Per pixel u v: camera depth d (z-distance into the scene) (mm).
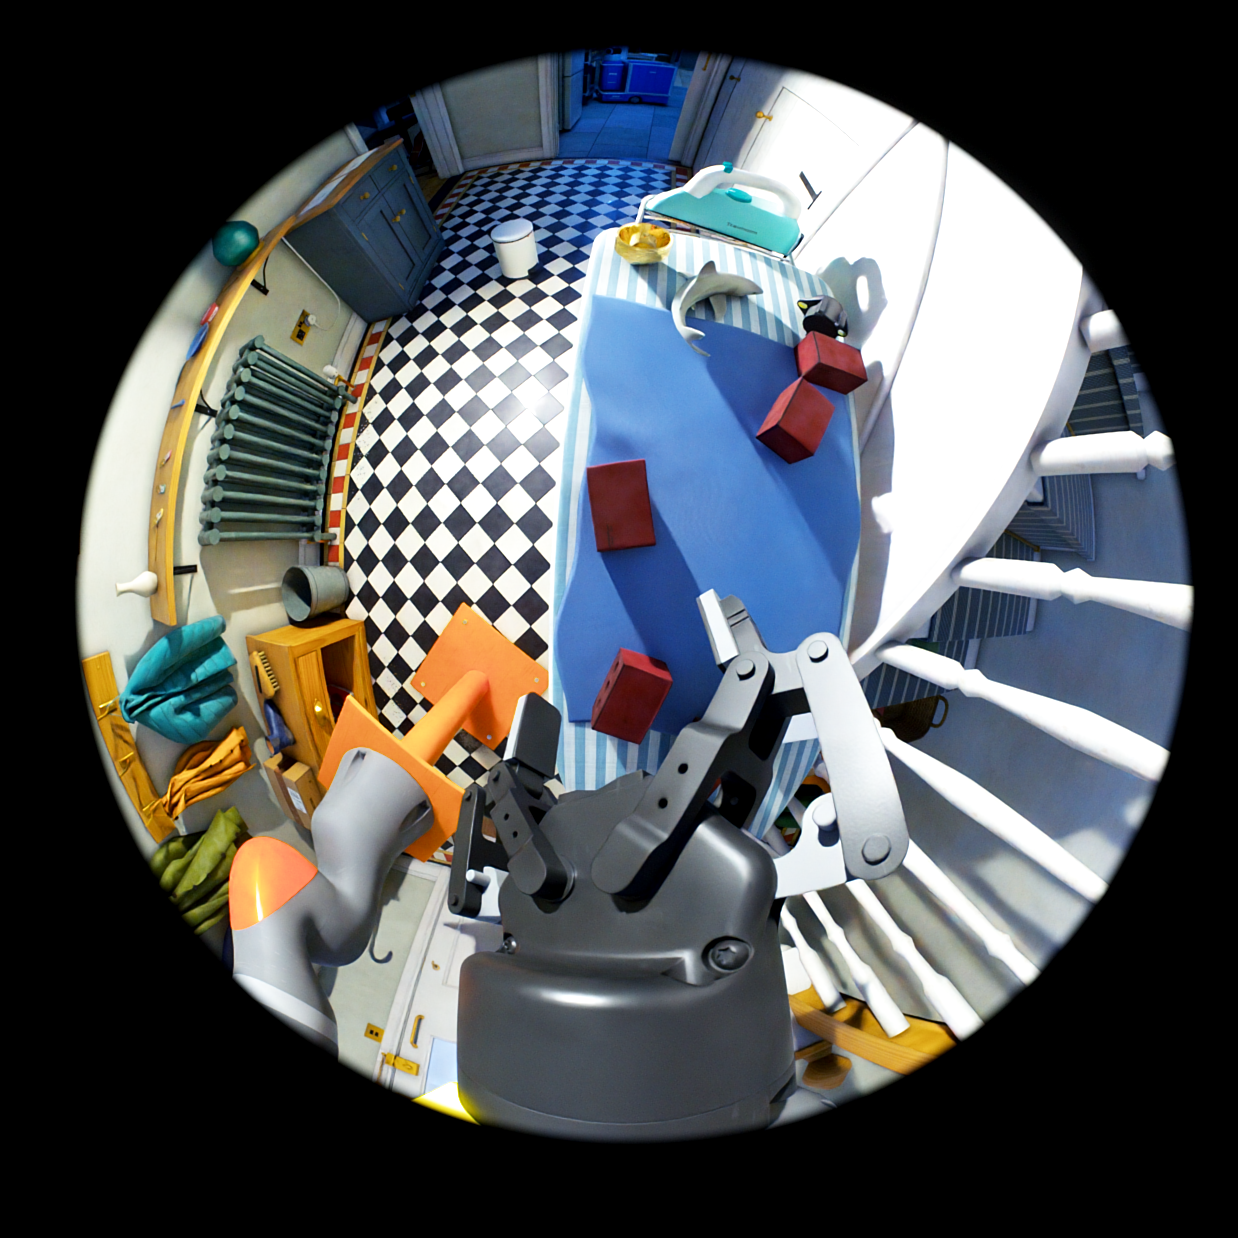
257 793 535
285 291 363
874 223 183
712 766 66
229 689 500
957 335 168
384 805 418
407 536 1120
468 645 1186
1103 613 245
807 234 332
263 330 378
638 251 254
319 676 829
